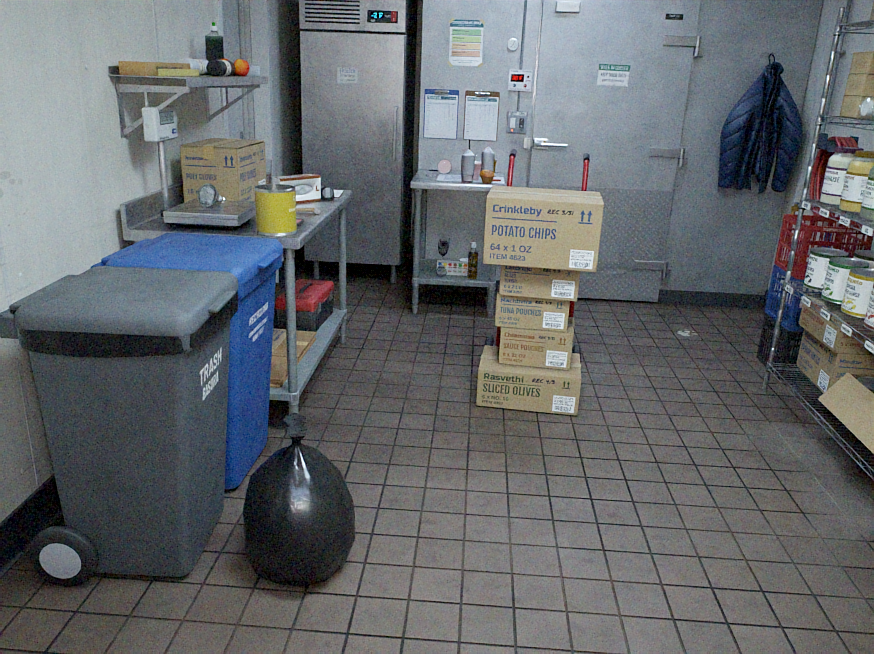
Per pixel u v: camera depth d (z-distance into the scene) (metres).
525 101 4.812
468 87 4.806
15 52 2.169
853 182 3.068
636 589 2.263
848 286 3.051
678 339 4.484
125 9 2.813
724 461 3.052
